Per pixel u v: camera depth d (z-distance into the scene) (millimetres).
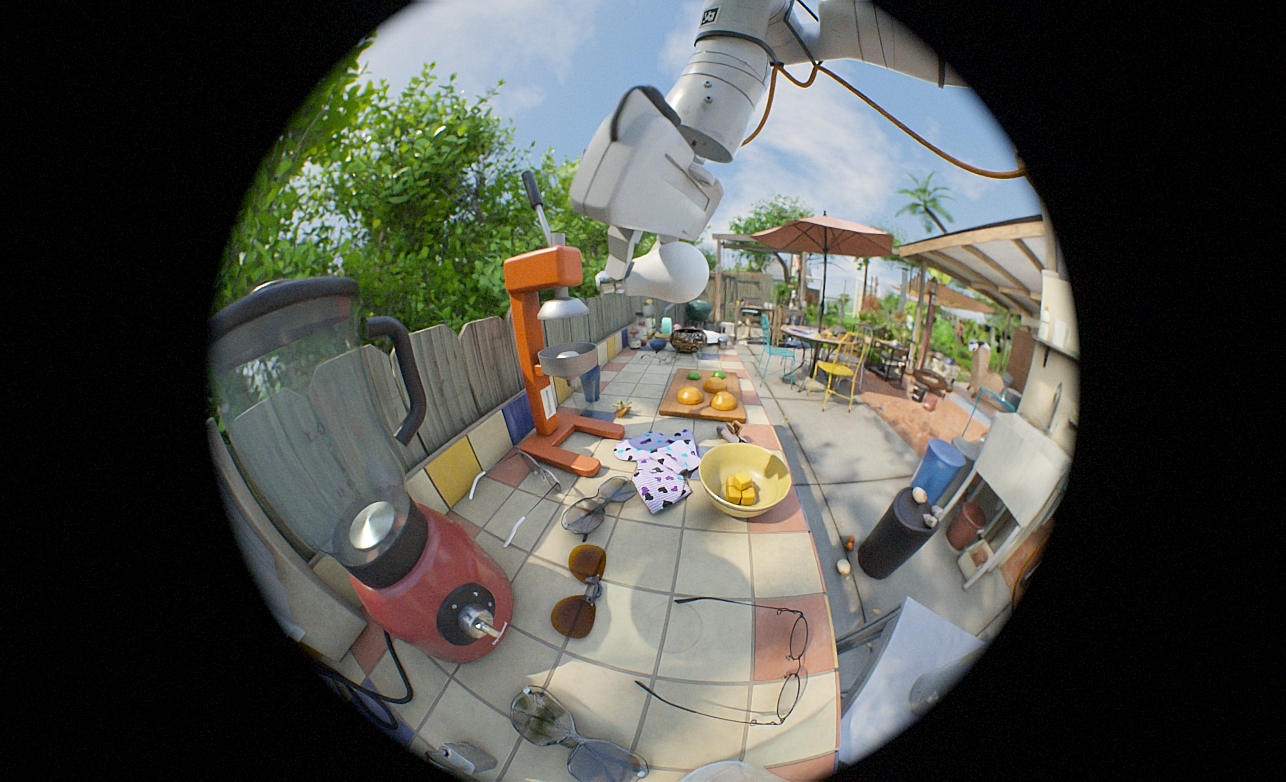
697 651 145
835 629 454
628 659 141
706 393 702
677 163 119
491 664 107
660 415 629
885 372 2905
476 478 354
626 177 96
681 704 89
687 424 583
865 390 2583
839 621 480
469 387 405
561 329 735
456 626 96
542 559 258
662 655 145
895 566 505
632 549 282
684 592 218
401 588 79
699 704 86
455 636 89
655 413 641
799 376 2930
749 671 111
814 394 2601
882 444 1517
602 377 901
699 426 571
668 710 84
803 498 1234
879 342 2975
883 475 1198
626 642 160
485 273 1774
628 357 1135
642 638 165
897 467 1214
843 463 1439
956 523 460
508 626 151
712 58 68
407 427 150
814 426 1968
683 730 60
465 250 2756
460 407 383
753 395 714
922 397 1985
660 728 64
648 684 113
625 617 190
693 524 317
